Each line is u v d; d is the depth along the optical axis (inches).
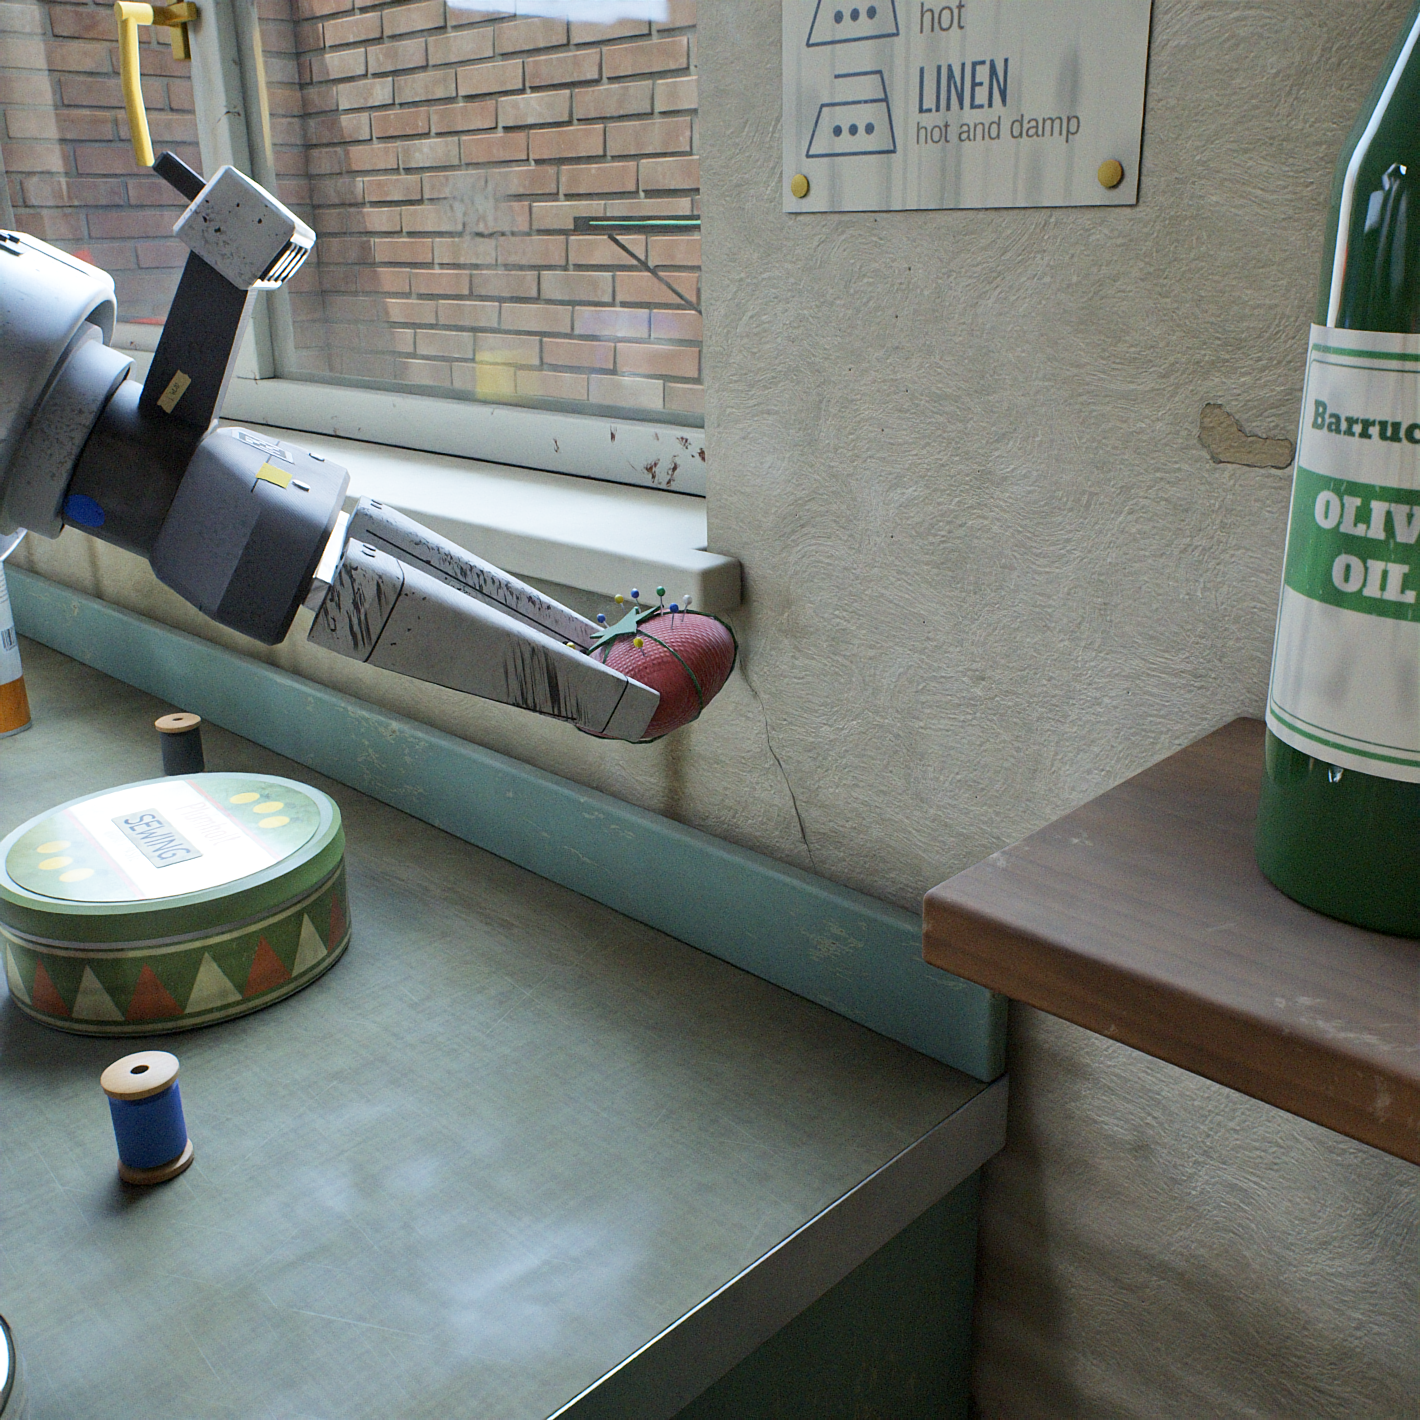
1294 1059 12.05
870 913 24.34
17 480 16.52
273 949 25.93
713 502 25.85
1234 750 18.19
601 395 121.25
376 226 138.19
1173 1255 22.75
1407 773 12.86
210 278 16.89
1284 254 17.70
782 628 25.41
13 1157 22.09
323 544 15.96
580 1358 17.96
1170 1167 22.36
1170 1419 23.63
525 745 31.96
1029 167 19.78
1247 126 17.63
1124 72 18.51
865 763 24.81
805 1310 21.52
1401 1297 20.11
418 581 16.68
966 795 23.40
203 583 16.10
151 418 17.10
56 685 45.08
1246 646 19.33
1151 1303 23.30
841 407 23.23
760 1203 20.73
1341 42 16.65
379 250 138.78
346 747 35.89
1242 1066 12.42
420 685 34.46
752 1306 19.63
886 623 23.69
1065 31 18.93
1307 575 13.31
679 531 27.87
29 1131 22.72
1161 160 18.50
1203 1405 23.07
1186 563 19.65
